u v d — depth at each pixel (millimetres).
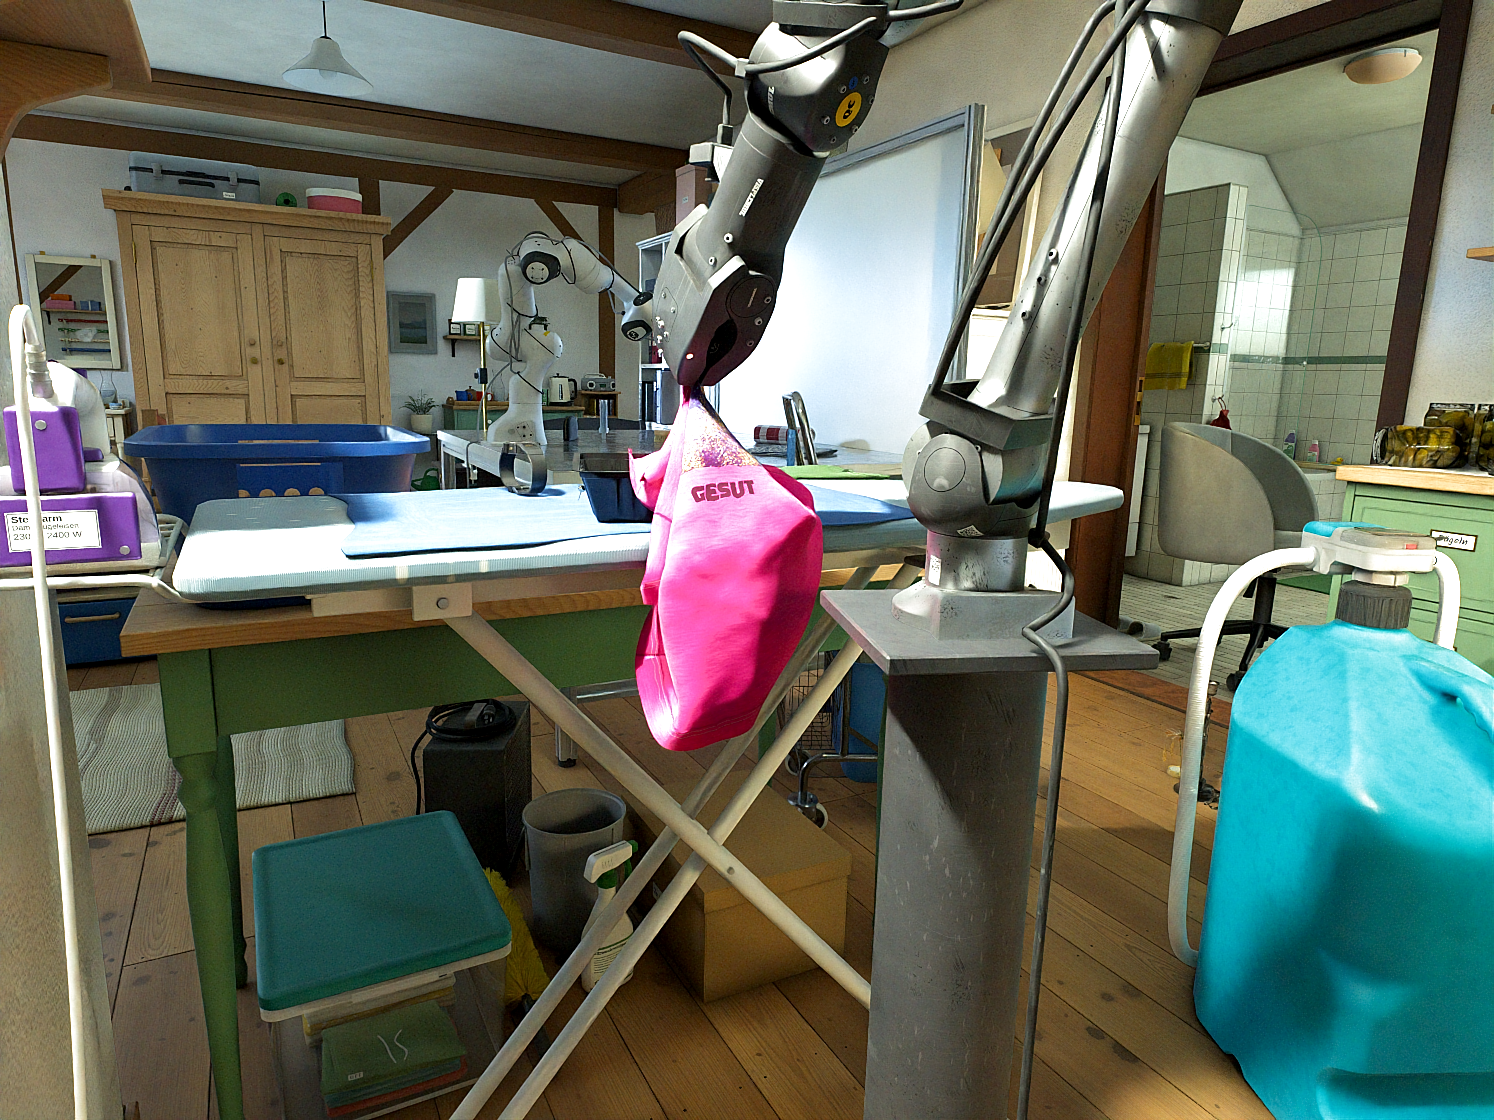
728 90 758
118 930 1691
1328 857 1205
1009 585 580
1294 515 3532
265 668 1069
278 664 1075
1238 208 4559
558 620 1231
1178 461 3304
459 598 785
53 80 788
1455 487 1803
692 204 4930
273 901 1382
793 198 657
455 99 4930
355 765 2426
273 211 5423
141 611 1062
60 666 1032
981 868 593
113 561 631
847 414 3391
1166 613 4301
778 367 3827
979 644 548
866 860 2004
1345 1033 1174
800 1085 1357
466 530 769
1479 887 1122
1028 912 1820
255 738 2576
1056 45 3240
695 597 740
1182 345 4706
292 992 1176
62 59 788
